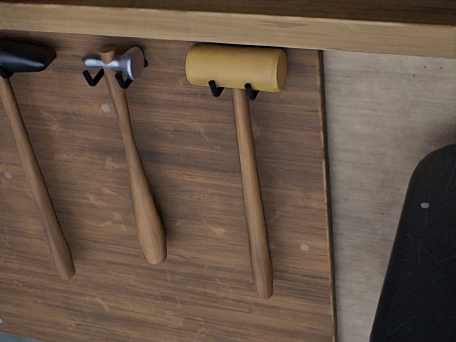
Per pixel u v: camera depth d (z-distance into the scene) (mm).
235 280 919
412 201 631
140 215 842
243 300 936
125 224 920
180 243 910
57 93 827
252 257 828
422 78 700
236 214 852
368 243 842
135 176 814
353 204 816
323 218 816
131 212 904
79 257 986
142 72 774
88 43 773
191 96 772
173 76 764
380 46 441
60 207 939
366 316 913
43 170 908
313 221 823
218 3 471
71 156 879
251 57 680
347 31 442
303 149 769
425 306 548
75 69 799
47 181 917
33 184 871
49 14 502
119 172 870
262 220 801
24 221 977
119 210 908
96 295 1024
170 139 816
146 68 769
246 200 783
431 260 579
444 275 567
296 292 898
